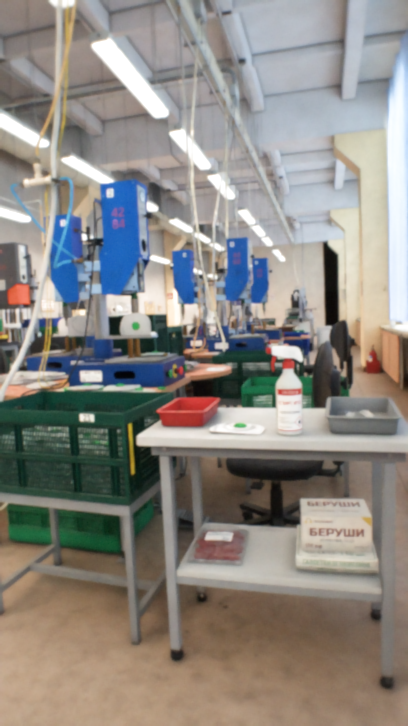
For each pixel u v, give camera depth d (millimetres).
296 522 2127
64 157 5315
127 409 1854
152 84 6631
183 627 1581
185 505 2627
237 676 1349
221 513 2500
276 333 5432
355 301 13510
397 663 1364
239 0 5131
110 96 7029
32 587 1856
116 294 2239
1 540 2275
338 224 13477
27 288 5220
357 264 13393
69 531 2157
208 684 1323
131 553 1472
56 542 2006
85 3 4947
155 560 2037
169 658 1434
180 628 1430
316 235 19355
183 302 4629
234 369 3170
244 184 13347
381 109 7463
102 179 6122
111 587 1840
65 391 1938
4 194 7353
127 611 1681
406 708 1201
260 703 1246
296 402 1267
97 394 1889
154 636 1540
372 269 7704
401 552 2005
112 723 1199
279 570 1370
